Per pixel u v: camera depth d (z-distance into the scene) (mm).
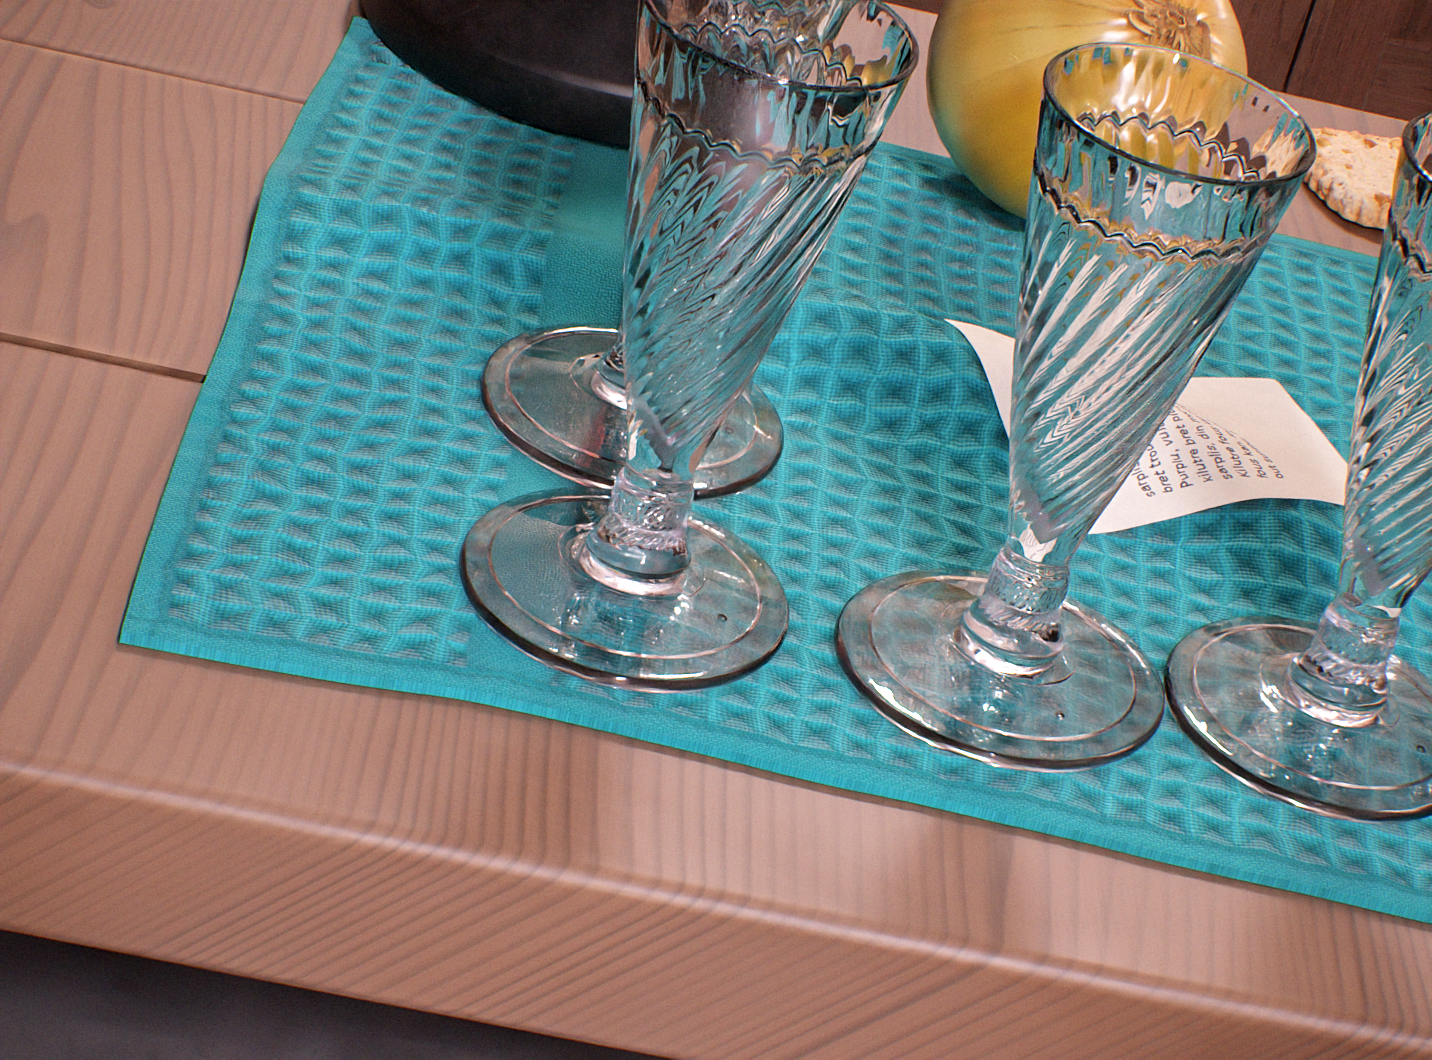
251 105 907
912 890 695
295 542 741
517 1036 759
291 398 789
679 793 704
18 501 735
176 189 861
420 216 857
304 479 762
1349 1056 694
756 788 711
